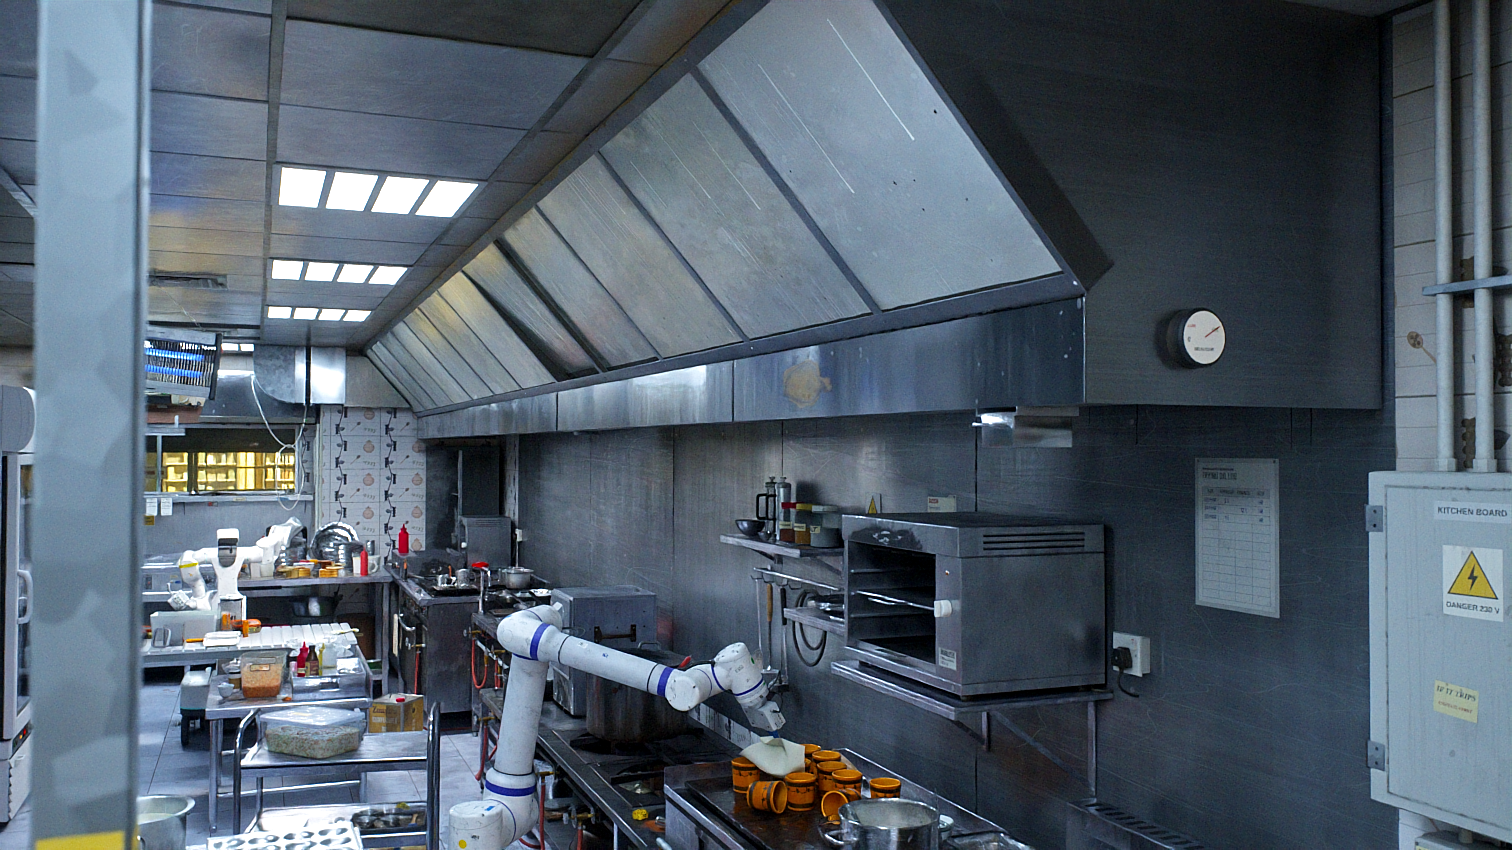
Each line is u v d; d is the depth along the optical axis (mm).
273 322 7579
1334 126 2136
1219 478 2541
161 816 3026
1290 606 2365
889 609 3277
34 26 2243
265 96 2708
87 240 539
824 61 2020
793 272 2684
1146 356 1971
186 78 2567
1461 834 1985
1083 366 1926
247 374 9586
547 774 4941
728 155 2519
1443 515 1923
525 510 9074
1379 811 2173
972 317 2227
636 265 3414
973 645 2723
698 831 3443
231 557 7554
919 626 3311
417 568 8845
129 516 543
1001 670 2749
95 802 536
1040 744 2854
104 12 543
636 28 2253
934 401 2348
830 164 2240
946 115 1877
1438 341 2031
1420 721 1958
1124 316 1955
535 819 3832
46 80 534
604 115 2843
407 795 6351
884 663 3036
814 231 2467
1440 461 2020
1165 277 1988
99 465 539
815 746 3839
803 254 2584
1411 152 2130
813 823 3322
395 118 2878
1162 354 1983
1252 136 2064
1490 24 1996
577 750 4906
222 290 6053
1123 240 1957
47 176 533
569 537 7796
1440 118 2032
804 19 1978
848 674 3155
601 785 4407
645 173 2908
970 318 2233
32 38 2310
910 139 1994
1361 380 2150
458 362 6676
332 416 9703
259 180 3546
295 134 3026
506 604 7450
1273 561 2404
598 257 3613
